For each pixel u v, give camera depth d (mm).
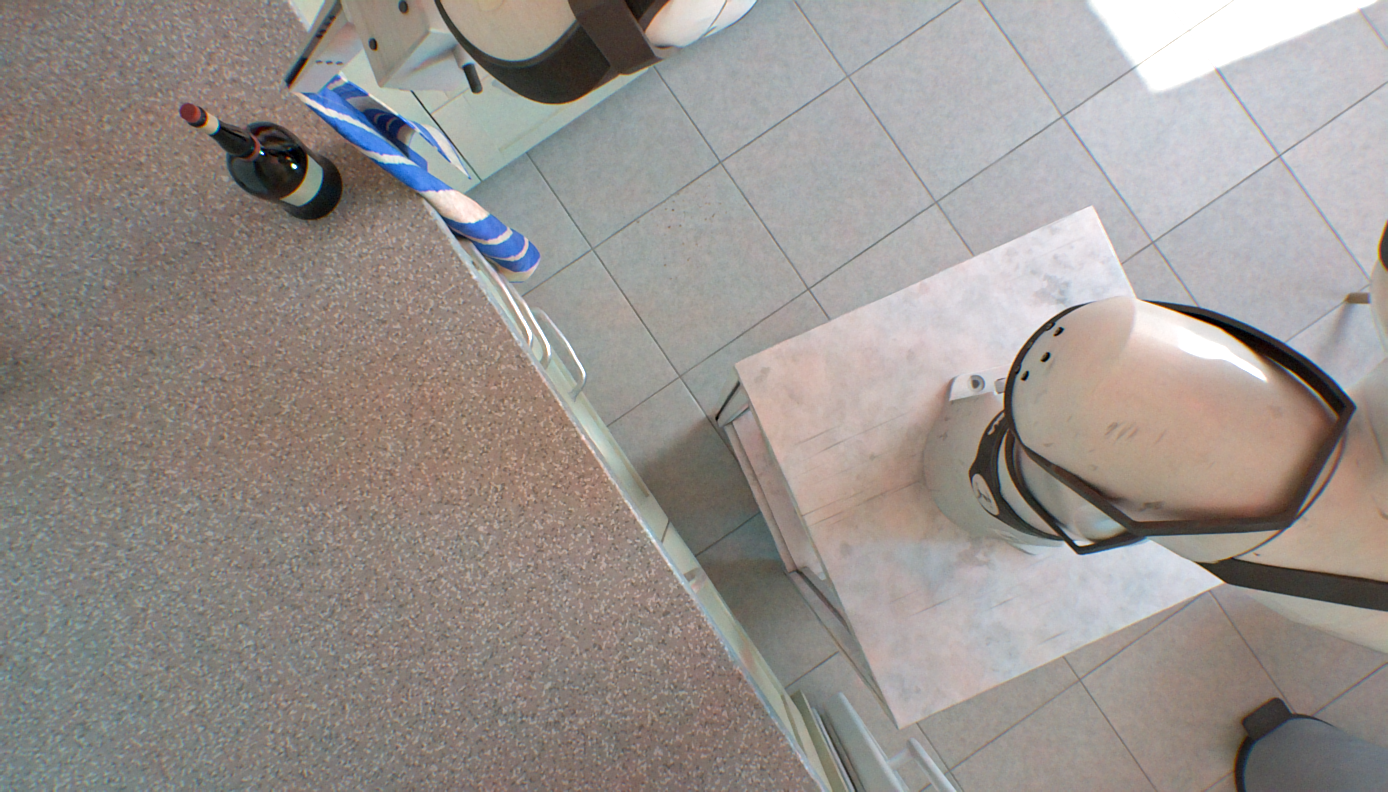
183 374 695
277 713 684
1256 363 369
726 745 682
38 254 699
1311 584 370
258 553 689
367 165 701
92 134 703
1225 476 360
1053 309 747
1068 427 380
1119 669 1583
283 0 707
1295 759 1453
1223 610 1587
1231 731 1579
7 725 684
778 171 1621
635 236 1617
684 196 1620
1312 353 1606
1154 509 382
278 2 707
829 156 1622
